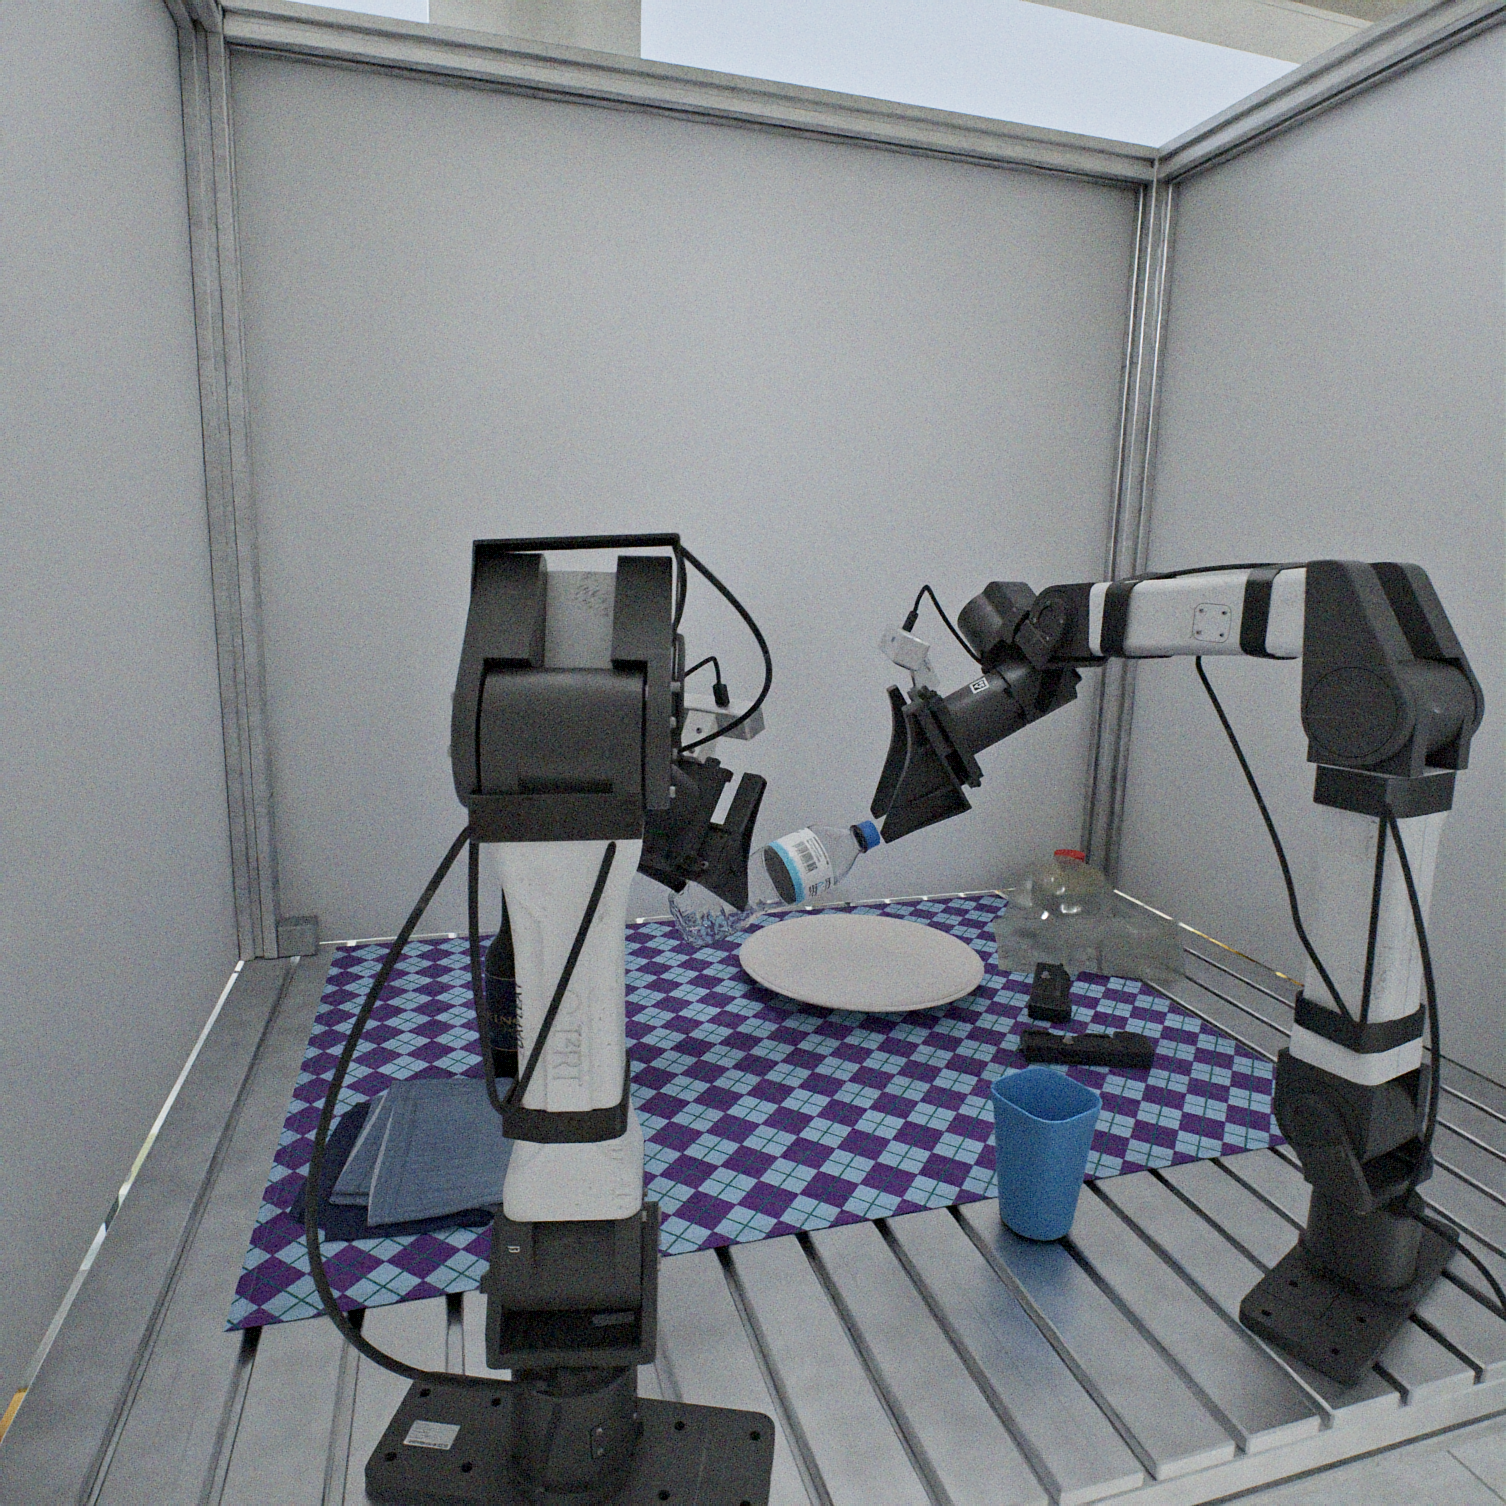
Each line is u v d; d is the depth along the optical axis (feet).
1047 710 2.783
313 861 3.793
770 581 4.111
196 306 3.248
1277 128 3.621
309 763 3.726
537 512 3.799
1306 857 3.657
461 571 3.758
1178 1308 2.041
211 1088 2.788
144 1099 2.526
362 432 3.576
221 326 3.304
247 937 3.648
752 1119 2.704
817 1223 2.281
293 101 3.332
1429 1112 1.824
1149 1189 2.438
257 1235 2.187
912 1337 1.950
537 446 3.756
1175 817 4.328
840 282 3.972
